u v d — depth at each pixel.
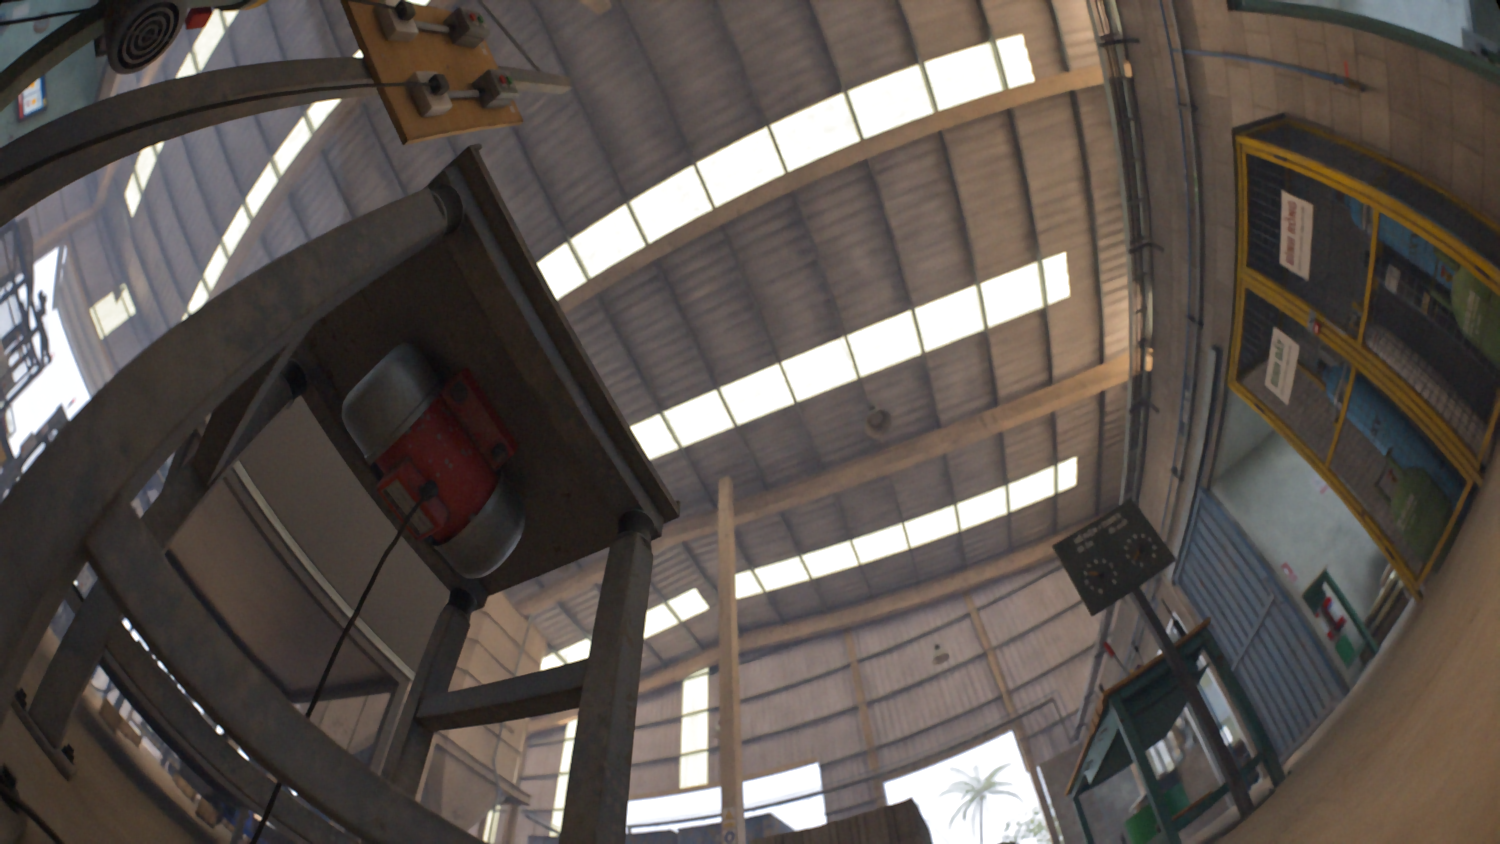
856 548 12.559
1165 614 4.047
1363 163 0.653
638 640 0.584
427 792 6.822
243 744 0.132
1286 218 1.135
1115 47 2.255
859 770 10.368
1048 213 7.745
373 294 0.577
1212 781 2.959
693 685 14.479
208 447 0.332
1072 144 6.947
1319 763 0.418
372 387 0.503
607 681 0.504
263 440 0.979
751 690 13.471
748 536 12.556
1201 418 2.828
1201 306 2.549
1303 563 2.709
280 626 1.208
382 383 0.511
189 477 0.332
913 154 7.563
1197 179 2.089
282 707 0.164
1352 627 1.867
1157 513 3.959
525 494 0.765
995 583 12.260
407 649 1.327
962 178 7.643
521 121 1.103
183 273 6.510
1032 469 10.858
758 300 9.259
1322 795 0.221
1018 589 11.685
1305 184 1.190
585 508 0.784
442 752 7.251
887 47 6.616
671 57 6.957
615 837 0.384
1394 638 0.659
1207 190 2.065
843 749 10.947
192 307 6.980
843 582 13.323
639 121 7.558
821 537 12.412
